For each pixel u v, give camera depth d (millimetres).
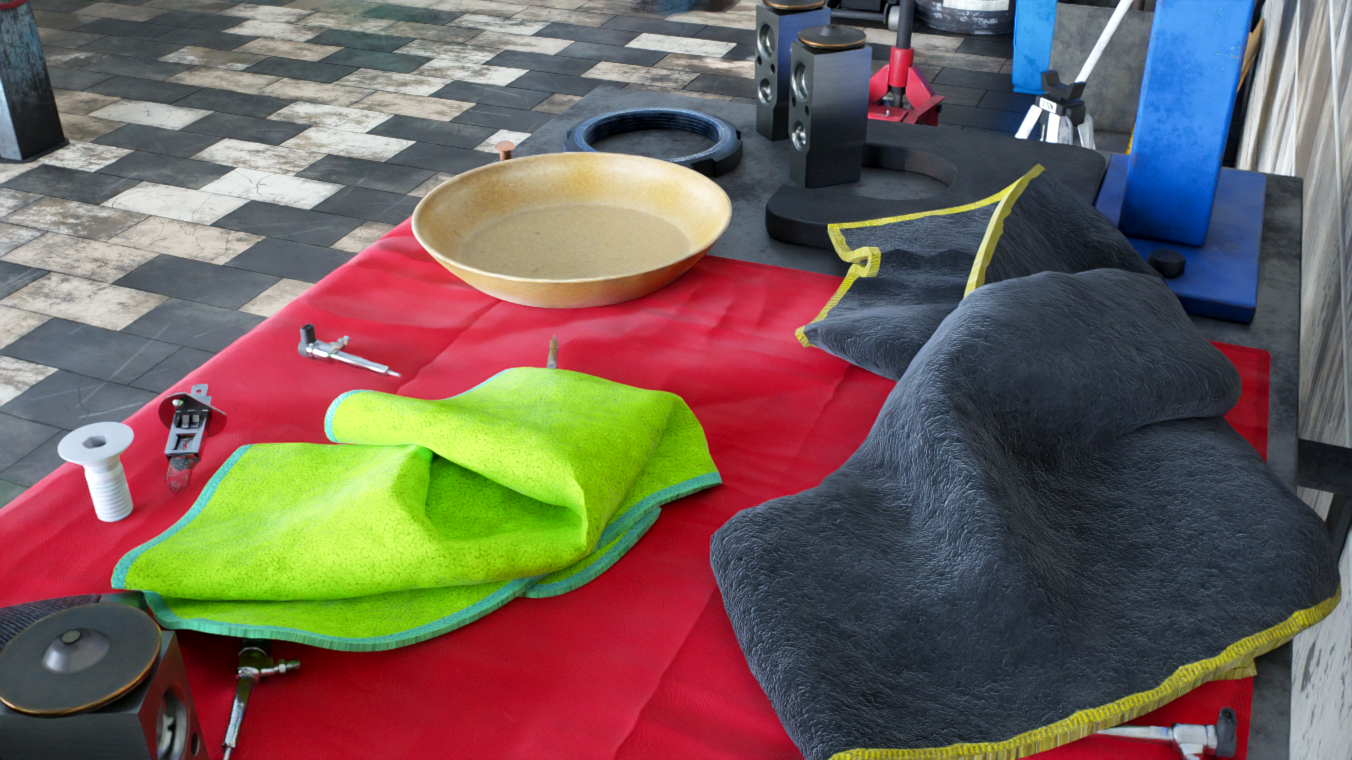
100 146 3205
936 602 395
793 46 684
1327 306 719
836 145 696
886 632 391
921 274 573
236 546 423
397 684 391
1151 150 605
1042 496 436
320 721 378
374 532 409
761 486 475
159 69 3709
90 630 289
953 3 3913
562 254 629
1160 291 508
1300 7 1576
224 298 2519
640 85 3555
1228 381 468
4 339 2388
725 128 750
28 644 291
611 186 679
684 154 750
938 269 570
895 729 360
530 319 583
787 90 749
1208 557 414
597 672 395
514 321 581
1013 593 390
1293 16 1699
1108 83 3032
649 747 369
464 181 657
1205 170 600
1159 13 575
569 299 573
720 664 397
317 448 475
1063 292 475
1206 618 394
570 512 443
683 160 710
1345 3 978
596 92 841
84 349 2355
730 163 725
